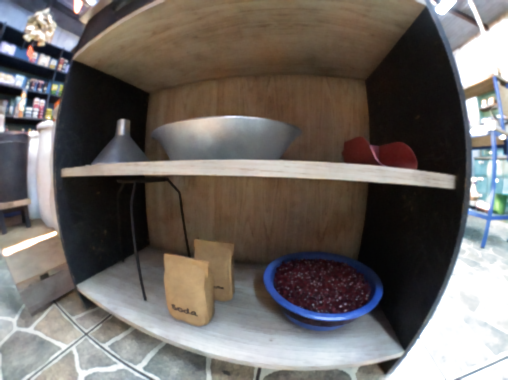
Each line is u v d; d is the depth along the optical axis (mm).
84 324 286
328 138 528
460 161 147
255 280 511
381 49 288
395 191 356
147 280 456
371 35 252
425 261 218
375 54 318
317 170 204
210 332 302
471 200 734
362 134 503
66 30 1294
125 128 409
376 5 159
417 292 216
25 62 791
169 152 343
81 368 154
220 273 398
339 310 267
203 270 313
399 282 286
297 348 261
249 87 555
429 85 187
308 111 529
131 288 402
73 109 318
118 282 413
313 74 501
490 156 1045
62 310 288
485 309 180
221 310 374
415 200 275
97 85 378
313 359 229
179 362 280
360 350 223
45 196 567
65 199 332
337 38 302
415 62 204
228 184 607
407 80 252
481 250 508
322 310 277
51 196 464
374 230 453
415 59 200
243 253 625
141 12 202
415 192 276
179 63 441
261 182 585
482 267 371
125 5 205
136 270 497
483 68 856
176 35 310
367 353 210
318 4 207
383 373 196
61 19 1003
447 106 156
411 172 178
